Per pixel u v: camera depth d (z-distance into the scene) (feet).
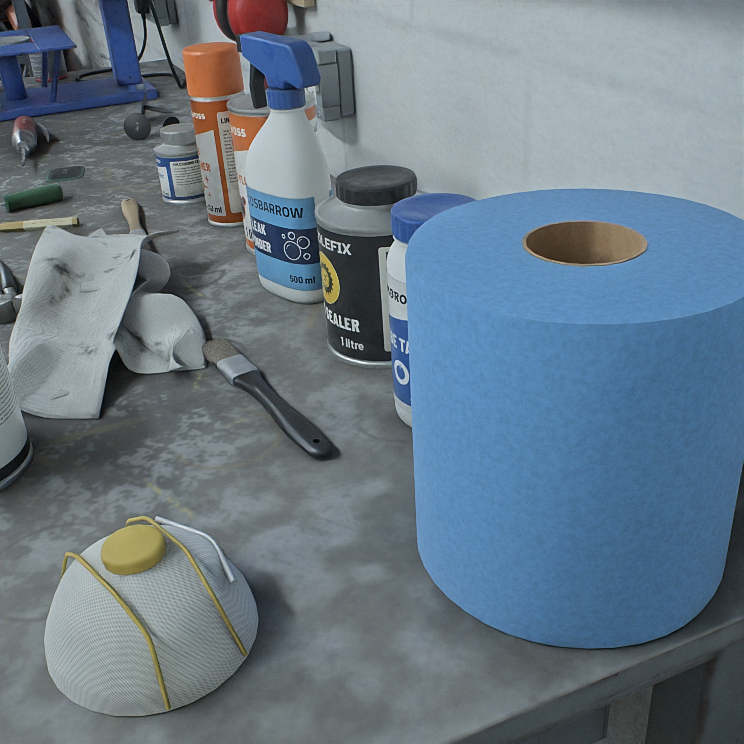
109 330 2.581
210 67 3.252
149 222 3.661
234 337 2.689
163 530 1.593
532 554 1.464
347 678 1.523
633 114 2.064
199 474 2.075
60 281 2.898
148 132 4.862
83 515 1.965
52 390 2.442
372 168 2.436
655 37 1.934
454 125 2.895
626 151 2.120
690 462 1.373
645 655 1.528
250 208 2.857
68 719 1.482
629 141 2.101
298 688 1.510
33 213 3.857
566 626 1.521
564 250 1.601
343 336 2.467
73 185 4.190
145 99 5.211
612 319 1.238
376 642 1.590
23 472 2.121
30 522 1.955
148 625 1.467
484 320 1.302
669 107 1.948
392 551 1.800
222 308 2.878
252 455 2.131
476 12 2.596
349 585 1.721
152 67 6.817
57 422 2.318
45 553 1.860
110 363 2.590
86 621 1.484
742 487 1.912
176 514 1.948
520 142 2.549
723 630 1.580
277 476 2.050
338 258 2.347
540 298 1.311
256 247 2.915
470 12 2.628
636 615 1.506
